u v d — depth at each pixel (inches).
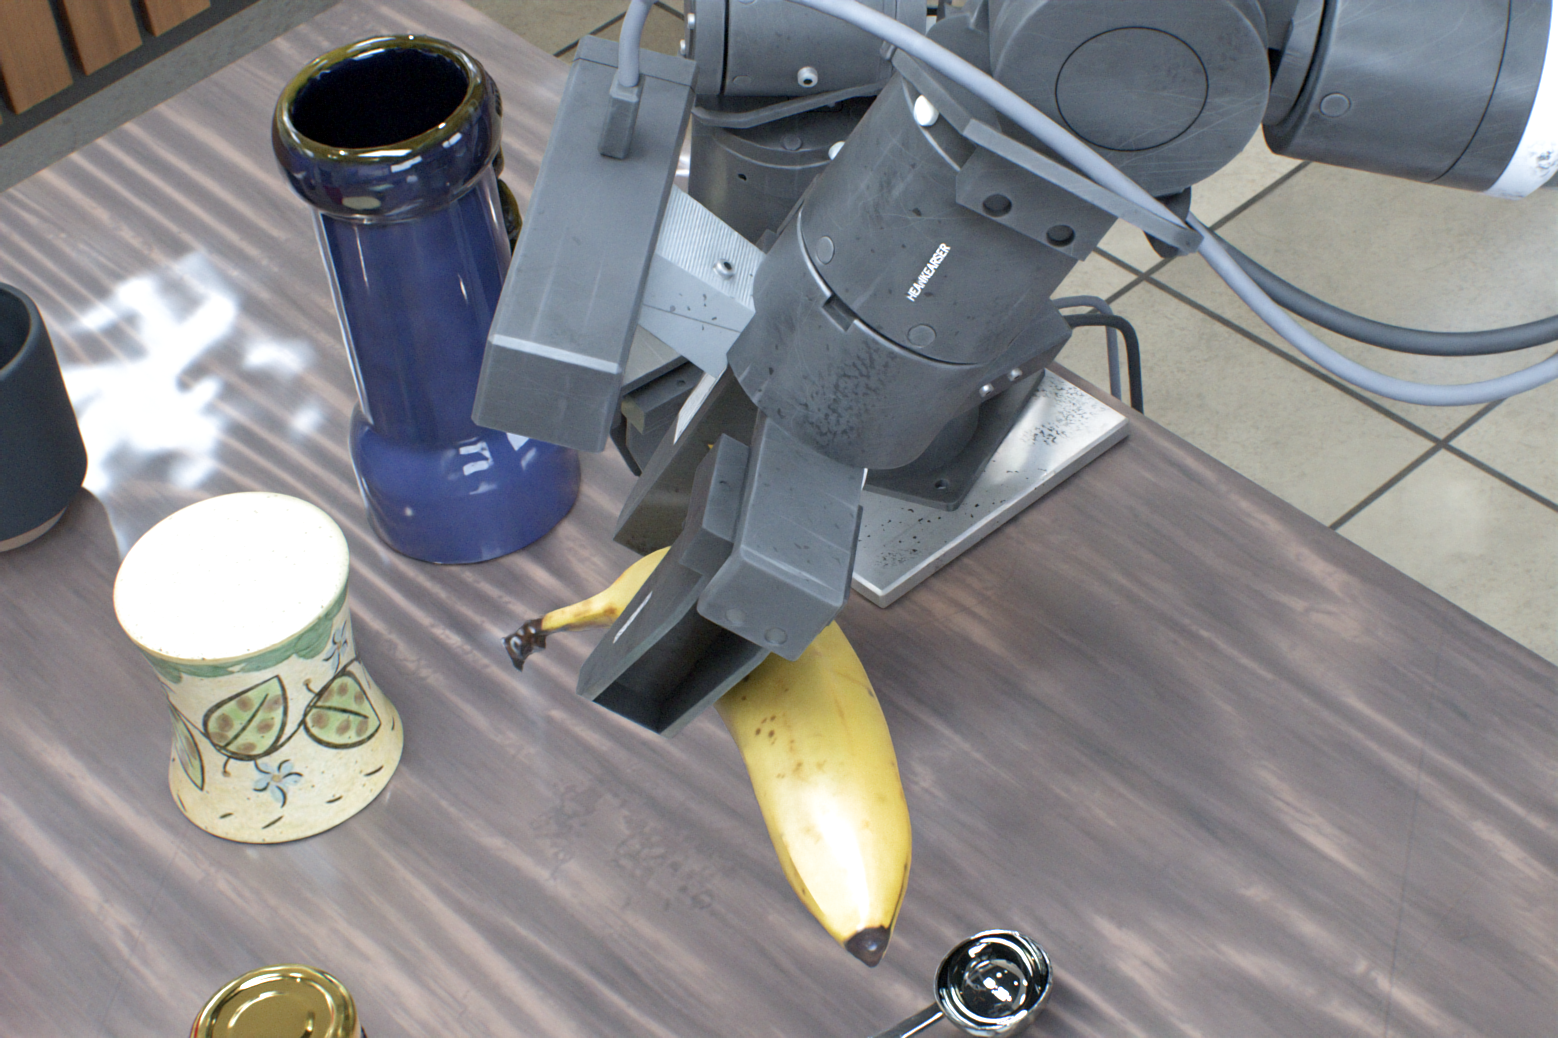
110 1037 49.57
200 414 59.34
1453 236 111.18
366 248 52.09
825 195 31.60
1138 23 28.73
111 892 51.59
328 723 51.37
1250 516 54.58
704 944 49.55
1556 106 29.64
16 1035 49.80
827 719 32.92
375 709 52.47
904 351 31.56
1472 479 103.03
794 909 49.83
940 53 28.72
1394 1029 47.07
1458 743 50.66
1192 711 51.72
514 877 50.89
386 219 51.51
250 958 50.34
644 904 50.22
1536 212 111.57
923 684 52.76
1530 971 47.51
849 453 32.38
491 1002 49.23
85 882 51.80
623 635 33.61
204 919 50.99
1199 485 55.22
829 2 28.91
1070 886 49.54
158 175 64.47
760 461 31.86
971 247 30.72
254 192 63.74
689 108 33.53
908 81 30.79
